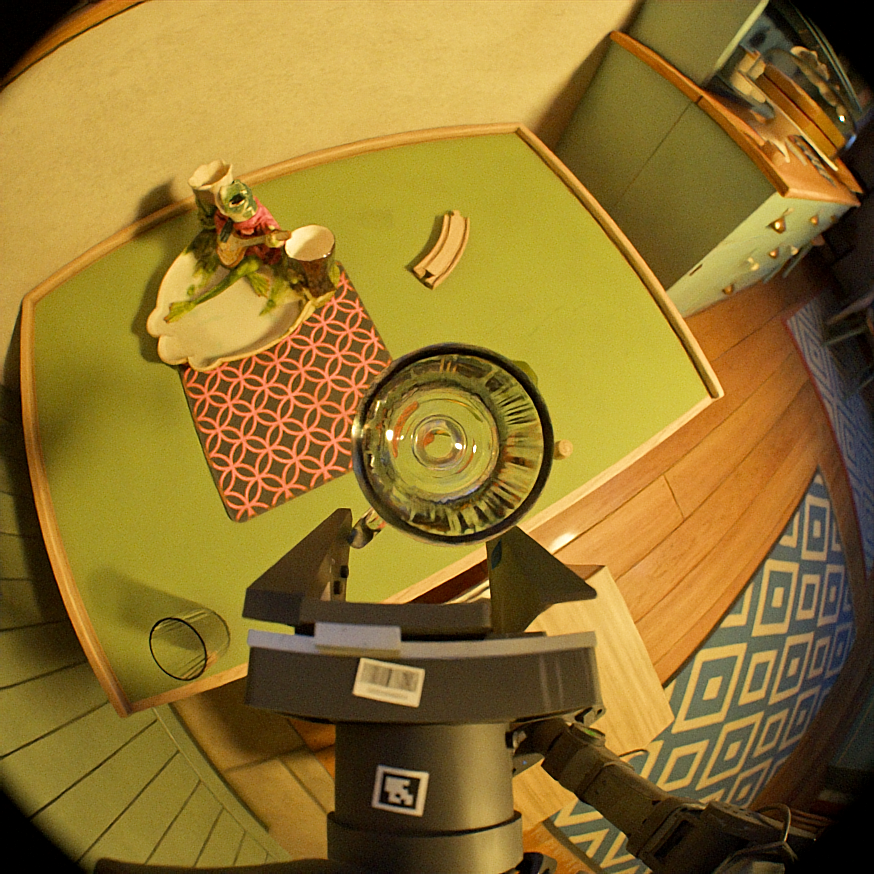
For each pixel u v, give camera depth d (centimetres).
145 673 35.9
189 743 64.6
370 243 56.4
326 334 51.2
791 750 99.5
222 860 39.2
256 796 73.4
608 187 77.5
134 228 48.7
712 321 144.9
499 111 66.4
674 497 119.1
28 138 20.6
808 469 139.0
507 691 9.5
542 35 47.0
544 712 9.0
